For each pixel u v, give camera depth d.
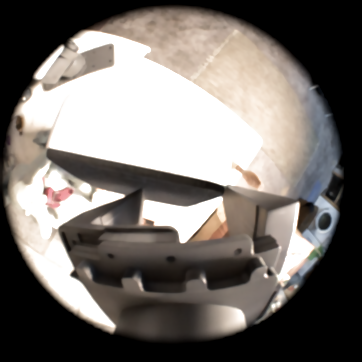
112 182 0.144
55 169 0.254
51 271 0.394
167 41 0.851
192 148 0.100
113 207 0.086
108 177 0.125
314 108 1.154
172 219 0.438
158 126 0.099
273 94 1.082
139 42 0.830
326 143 1.385
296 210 0.054
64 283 0.393
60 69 0.150
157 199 0.203
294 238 0.580
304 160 1.432
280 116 1.177
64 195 0.292
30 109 0.251
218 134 0.102
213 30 0.810
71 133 0.094
